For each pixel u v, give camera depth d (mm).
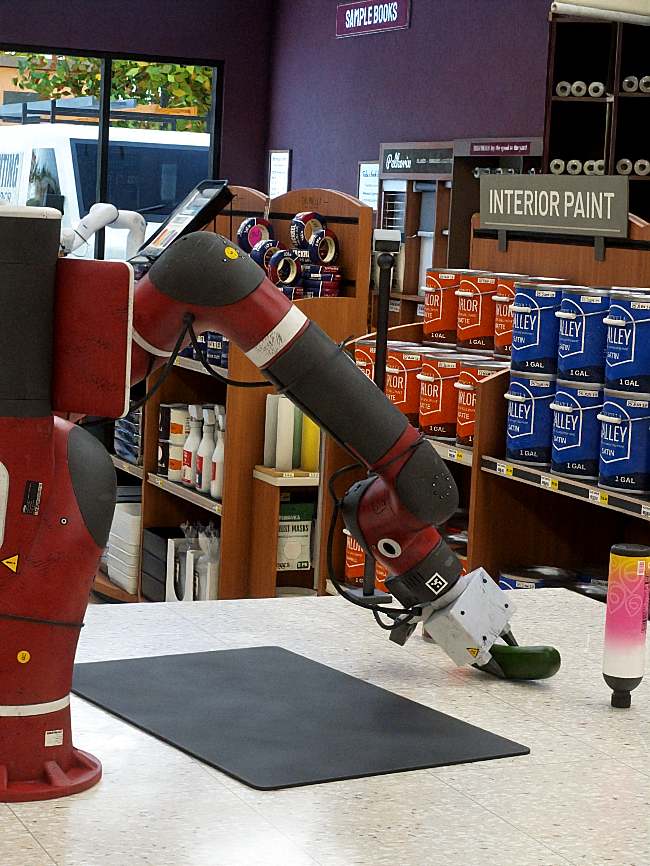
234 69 12773
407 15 10931
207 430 6528
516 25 9819
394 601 3181
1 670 2057
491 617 2663
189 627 2913
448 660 2781
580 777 2231
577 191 4685
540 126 9598
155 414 6948
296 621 2992
